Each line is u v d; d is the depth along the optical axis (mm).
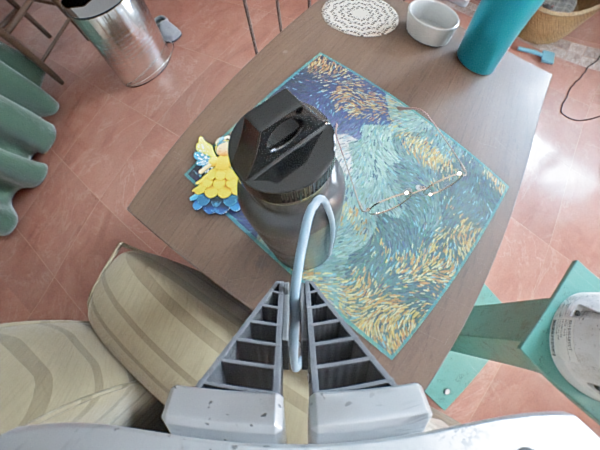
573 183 994
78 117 1239
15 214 1025
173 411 55
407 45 444
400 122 399
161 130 1159
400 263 347
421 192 370
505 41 346
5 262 1041
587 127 1064
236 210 373
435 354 315
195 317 358
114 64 1085
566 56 1185
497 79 420
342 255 354
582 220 948
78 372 269
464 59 417
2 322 965
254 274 354
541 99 406
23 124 976
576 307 326
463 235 351
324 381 77
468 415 794
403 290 338
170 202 386
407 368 313
